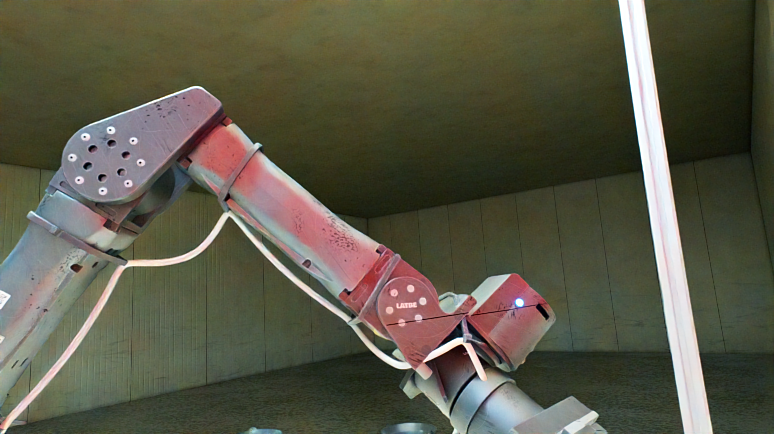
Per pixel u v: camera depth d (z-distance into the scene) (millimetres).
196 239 6835
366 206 8815
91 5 2659
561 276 7833
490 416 388
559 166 6806
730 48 3642
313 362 8298
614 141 5787
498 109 4521
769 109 3267
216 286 6988
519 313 429
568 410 396
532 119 4848
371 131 4888
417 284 411
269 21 2894
